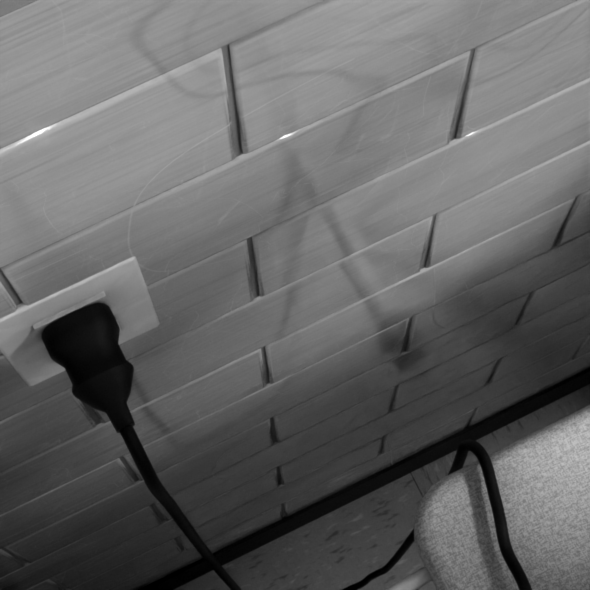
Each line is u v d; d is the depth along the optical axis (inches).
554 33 26.08
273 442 48.00
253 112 23.12
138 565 57.17
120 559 54.10
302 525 67.27
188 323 31.62
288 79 22.61
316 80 23.13
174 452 42.23
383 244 33.05
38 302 26.25
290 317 34.95
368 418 51.49
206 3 19.27
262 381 39.40
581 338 57.00
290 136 24.79
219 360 35.49
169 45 19.84
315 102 23.90
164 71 20.46
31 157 20.96
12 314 26.20
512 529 32.89
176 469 44.45
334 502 65.31
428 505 33.13
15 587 49.67
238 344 34.98
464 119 27.97
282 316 34.55
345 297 35.62
